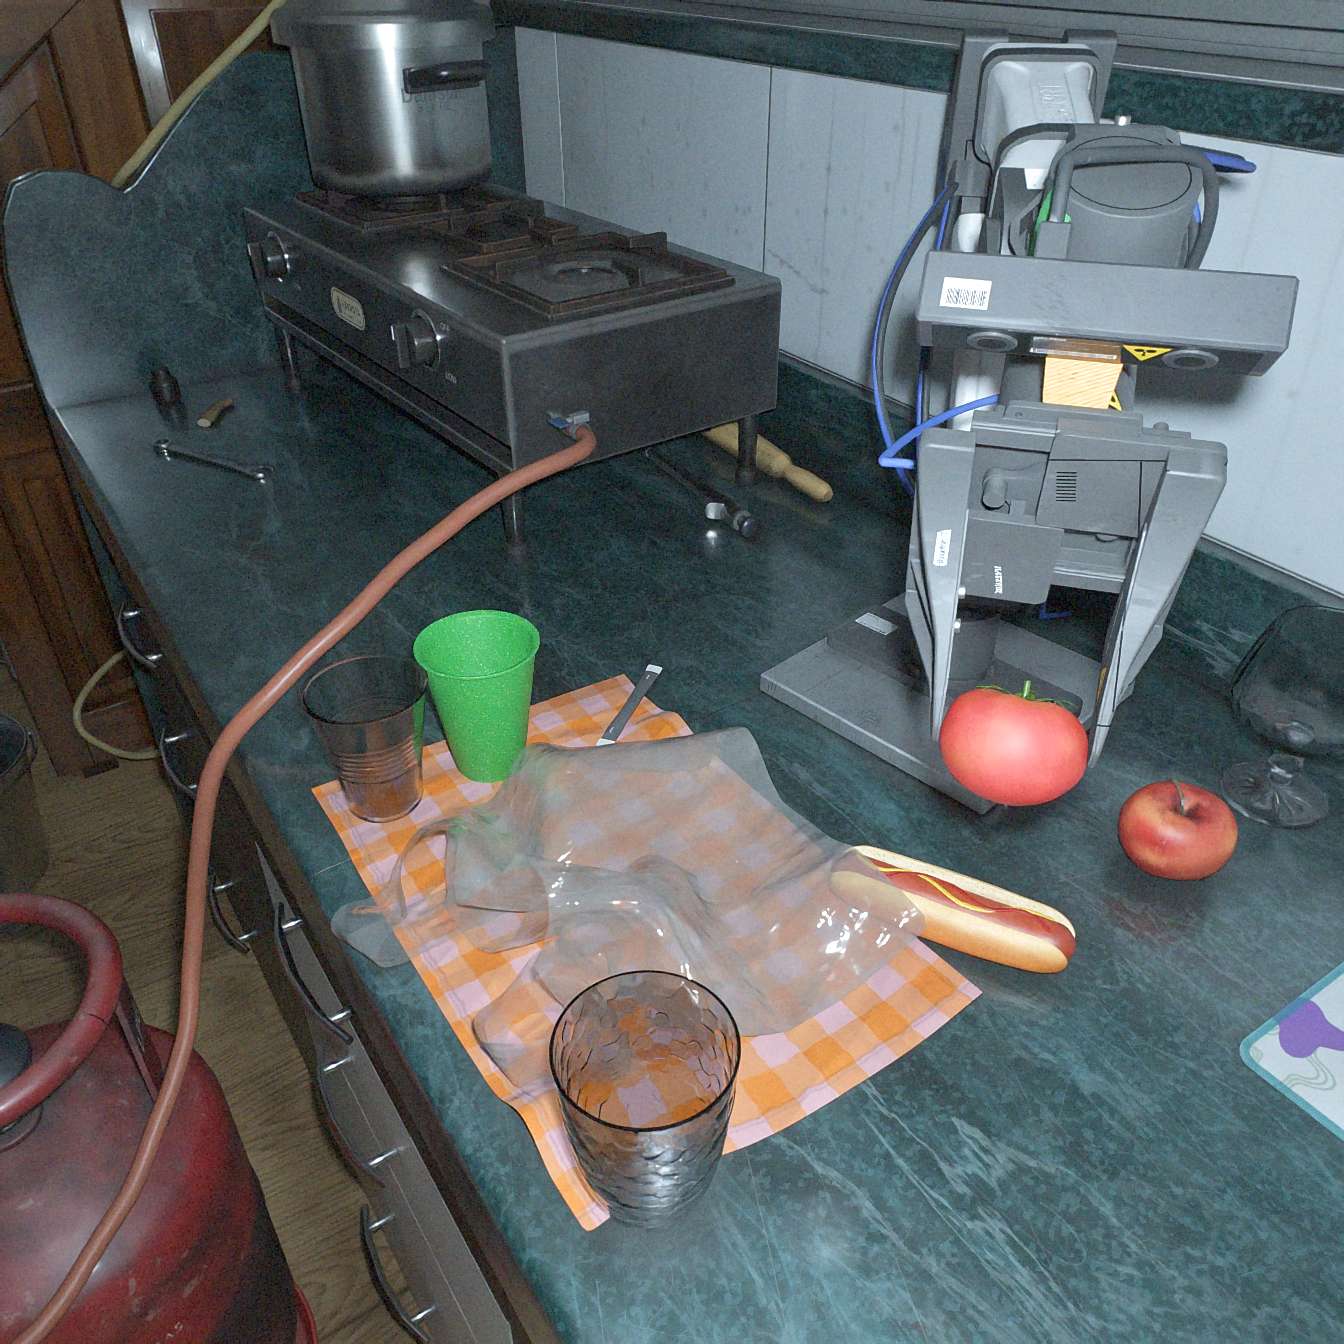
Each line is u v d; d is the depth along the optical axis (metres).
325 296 1.224
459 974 0.658
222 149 1.373
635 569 1.062
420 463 1.265
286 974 0.874
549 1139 0.558
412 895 0.710
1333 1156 0.562
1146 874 0.726
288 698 0.889
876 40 0.963
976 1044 0.618
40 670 1.922
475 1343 0.931
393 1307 1.104
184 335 1.448
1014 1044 0.618
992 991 0.648
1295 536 0.817
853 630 0.922
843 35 0.995
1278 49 0.826
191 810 1.783
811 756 0.828
